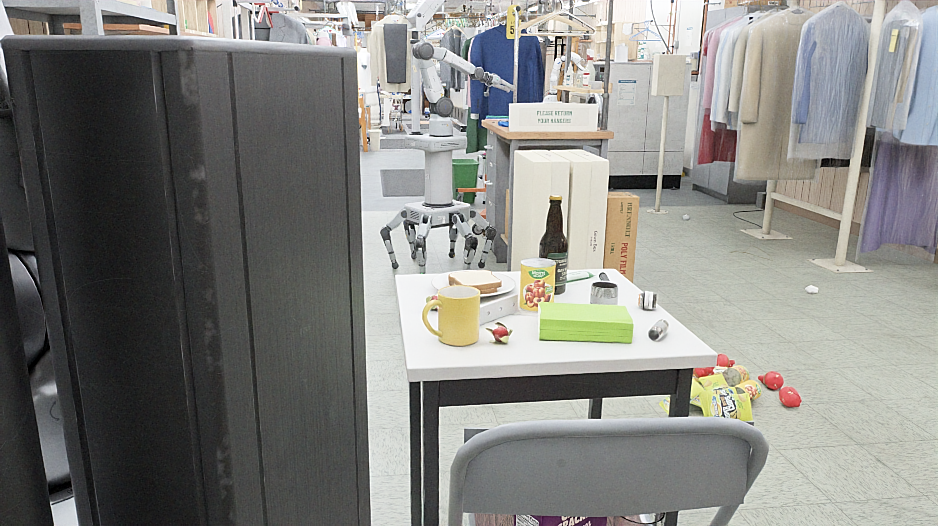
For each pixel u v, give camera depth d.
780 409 2.704
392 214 6.146
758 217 6.184
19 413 0.257
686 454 0.969
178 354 0.295
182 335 0.293
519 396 1.329
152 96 0.267
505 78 5.439
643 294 1.551
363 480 0.492
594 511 0.975
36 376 0.394
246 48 0.299
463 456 0.920
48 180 0.287
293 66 0.345
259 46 0.310
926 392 2.859
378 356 3.154
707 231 5.634
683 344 1.363
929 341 3.397
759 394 2.751
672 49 8.727
